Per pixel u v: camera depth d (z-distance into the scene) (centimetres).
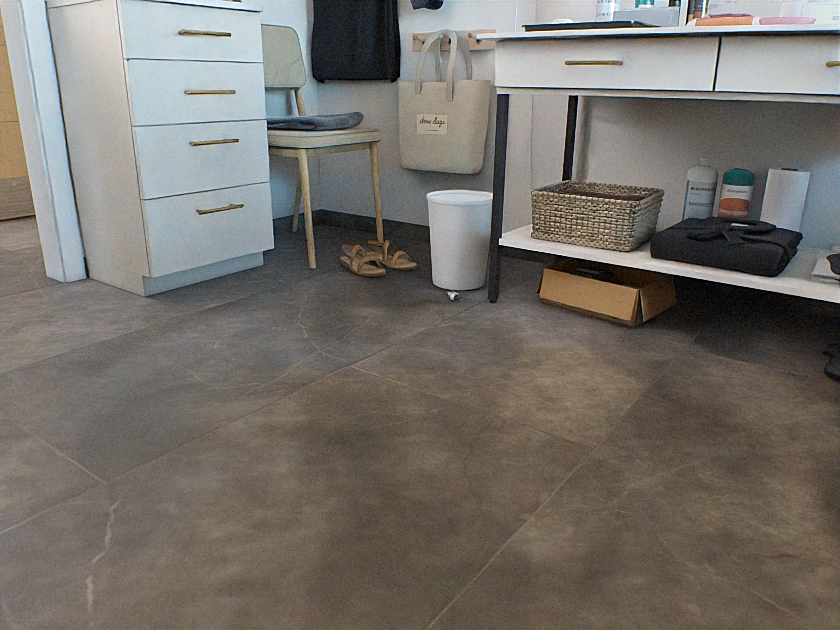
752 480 107.7
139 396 135.2
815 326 179.1
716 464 112.3
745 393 138.7
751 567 87.8
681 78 145.4
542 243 183.3
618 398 136.2
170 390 138.0
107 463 111.1
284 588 83.8
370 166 277.6
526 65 166.5
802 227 186.7
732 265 155.8
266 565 87.8
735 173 181.9
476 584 84.8
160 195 188.4
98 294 200.3
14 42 190.1
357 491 104.2
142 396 135.2
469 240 200.7
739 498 102.9
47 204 204.3
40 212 208.8
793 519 97.7
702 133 196.2
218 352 157.9
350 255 248.5
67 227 207.7
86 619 78.0
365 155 277.7
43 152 198.0
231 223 211.2
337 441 118.8
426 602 81.8
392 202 275.7
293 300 196.3
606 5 187.8
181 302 193.6
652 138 205.4
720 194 187.3
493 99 234.9
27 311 184.7
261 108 211.1
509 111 223.9
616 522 97.2
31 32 186.6
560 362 153.8
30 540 91.7
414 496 103.1
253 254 229.8
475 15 230.1
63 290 203.9
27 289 204.6
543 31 154.9
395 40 247.8
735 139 191.1
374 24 251.9
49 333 168.6
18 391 136.5
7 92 295.5
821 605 81.0
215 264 217.4
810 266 163.1
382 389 139.3
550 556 90.0
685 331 174.5
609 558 89.7
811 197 183.3
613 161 214.9
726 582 85.1
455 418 127.5
